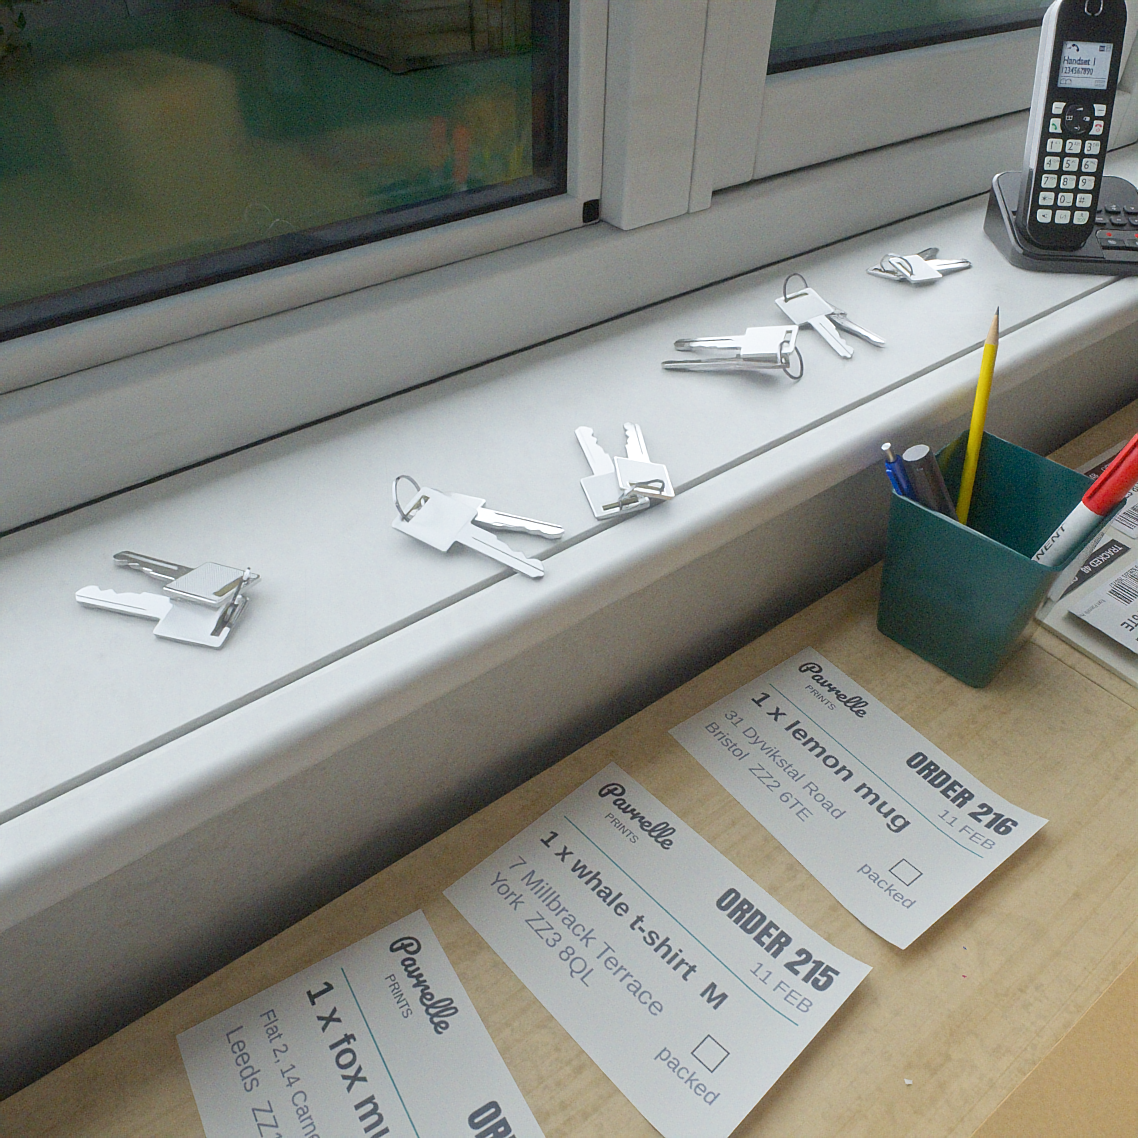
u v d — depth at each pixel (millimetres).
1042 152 596
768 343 502
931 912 383
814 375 505
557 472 432
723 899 395
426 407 474
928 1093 336
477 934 382
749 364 491
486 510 403
